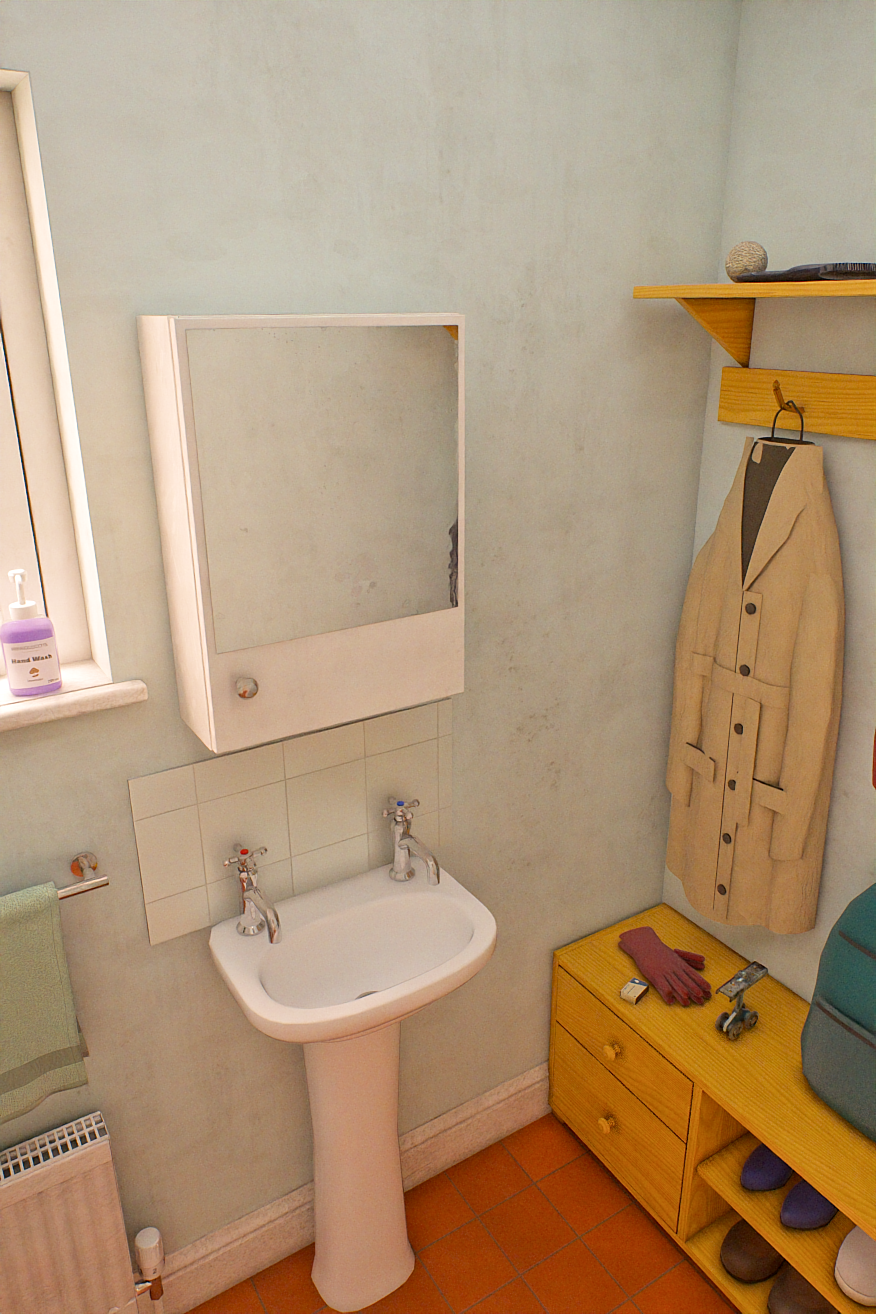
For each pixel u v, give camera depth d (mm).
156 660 1397
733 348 1708
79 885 1360
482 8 1373
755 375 1711
